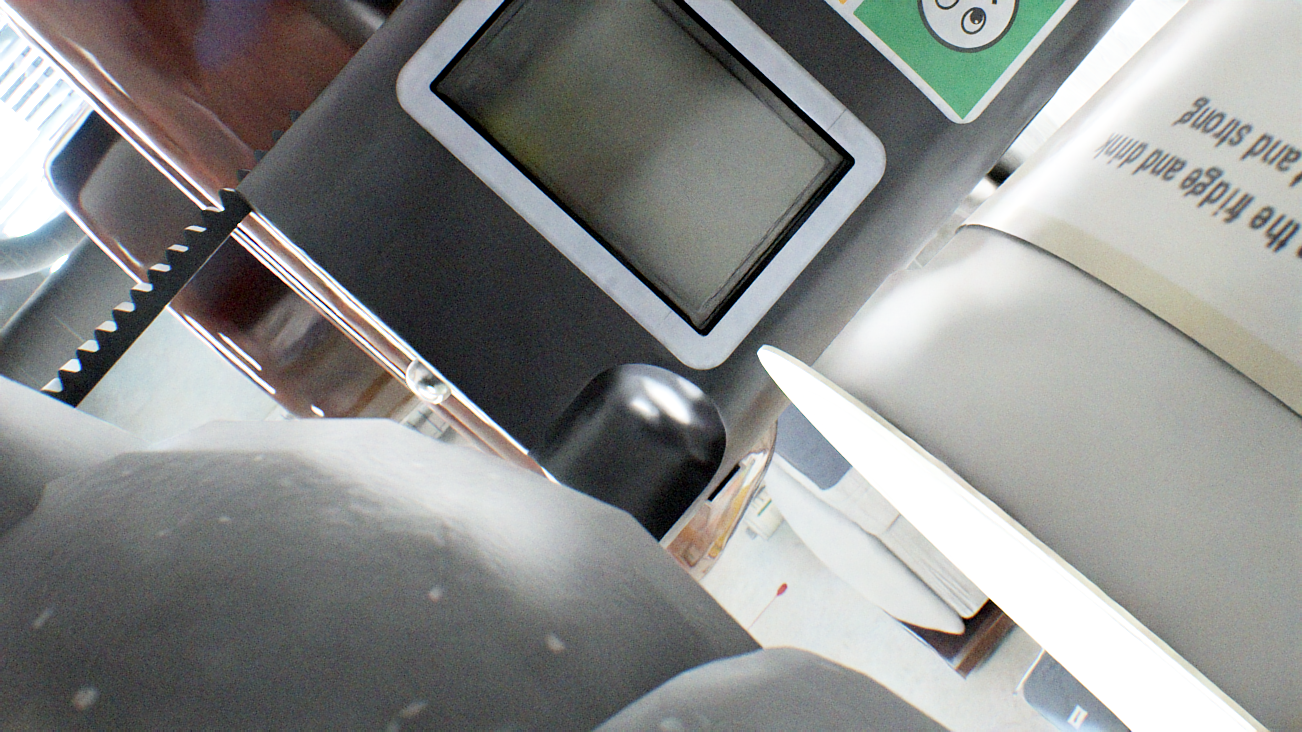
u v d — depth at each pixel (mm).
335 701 69
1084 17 230
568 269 220
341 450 78
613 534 81
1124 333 125
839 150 226
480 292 219
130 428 13287
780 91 224
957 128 226
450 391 226
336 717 68
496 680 71
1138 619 117
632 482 229
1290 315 122
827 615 9001
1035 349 126
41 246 2142
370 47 222
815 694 73
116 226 345
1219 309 124
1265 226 125
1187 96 134
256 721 68
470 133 219
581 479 229
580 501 82
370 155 219
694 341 222
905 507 163
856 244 225
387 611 71
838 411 139
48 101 14214
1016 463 123
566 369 220
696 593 81
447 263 219
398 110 220
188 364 13322
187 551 72
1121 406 122
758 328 223
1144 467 120
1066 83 389
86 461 81
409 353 307
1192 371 122
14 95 14133
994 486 123
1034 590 140
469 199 219
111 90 305
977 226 142
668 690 71
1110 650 135
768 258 225
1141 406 122
